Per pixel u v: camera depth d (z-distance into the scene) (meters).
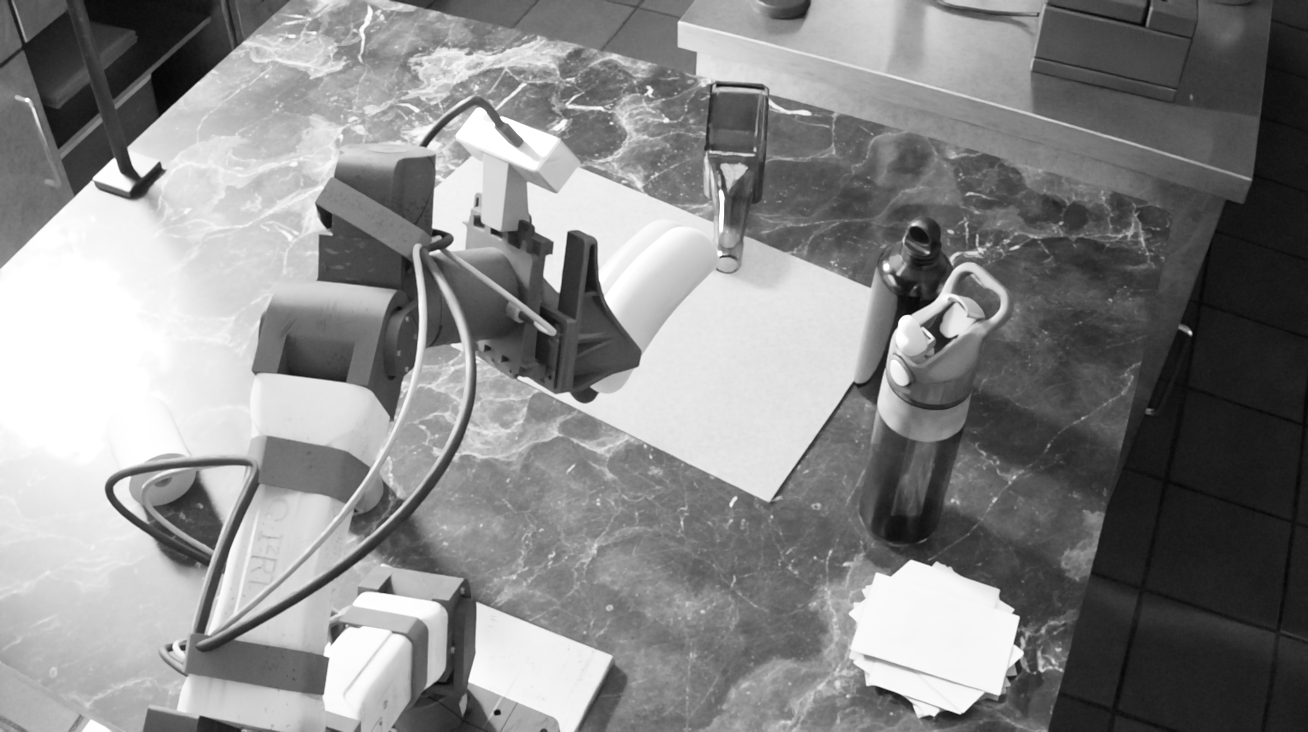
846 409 1.248
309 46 1.653
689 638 1.079
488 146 0.810
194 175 1.477
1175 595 2.174
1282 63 3.281
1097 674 2.072
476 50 1.643
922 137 1.532
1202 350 2.565
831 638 1.079
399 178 0.737
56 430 1.217
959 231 1.420
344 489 0.674
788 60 1.677
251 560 0.646
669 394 1.255
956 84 1.620
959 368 0.985
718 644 1.075
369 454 0.706
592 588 1.111
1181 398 2.481
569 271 0.818
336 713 0.722
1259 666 2.075
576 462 1.202
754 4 1.720
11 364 1.275
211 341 1.299
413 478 1.187
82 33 1.320
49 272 1.367
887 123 1.706
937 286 1.137
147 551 1.125
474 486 1.182
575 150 1.506
